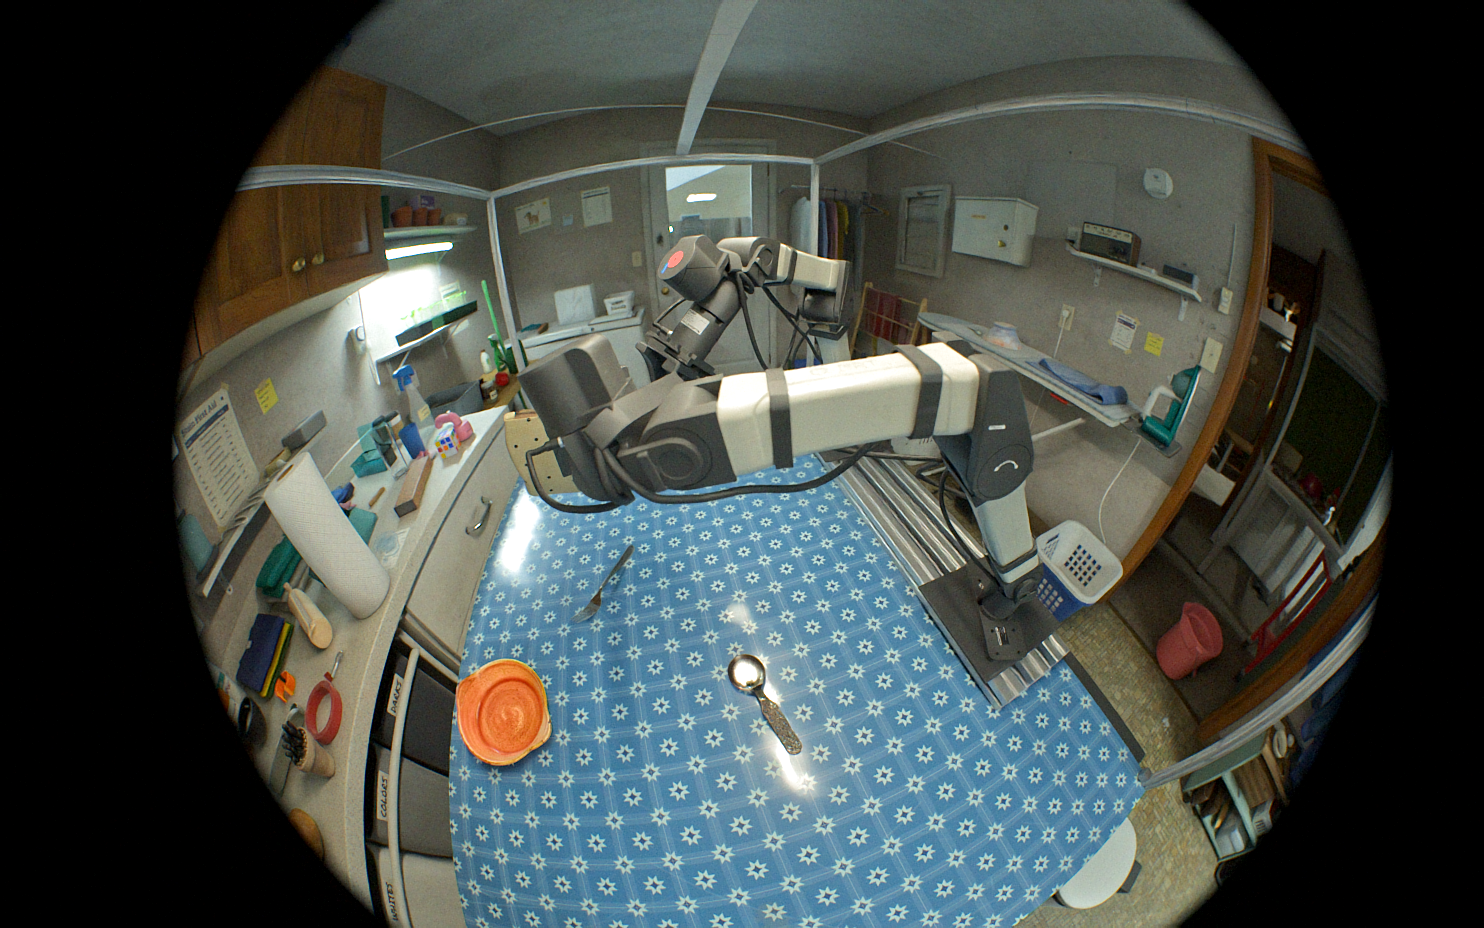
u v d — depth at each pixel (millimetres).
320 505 211
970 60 840
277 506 129
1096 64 400
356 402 619
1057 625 437
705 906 177
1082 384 942
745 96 1639
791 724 397
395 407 848
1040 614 461
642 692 424
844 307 611
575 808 260
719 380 259
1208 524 1430
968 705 396
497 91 749
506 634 462
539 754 310
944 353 237
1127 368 962
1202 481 1879
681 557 646
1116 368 1015
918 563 591
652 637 503
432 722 351
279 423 262
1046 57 562
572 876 173
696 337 417
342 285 343
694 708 412
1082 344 1154
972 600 503
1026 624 450
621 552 648
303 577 247
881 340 2303
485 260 1527
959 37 674
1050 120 802
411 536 446
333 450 504
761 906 183
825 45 963
